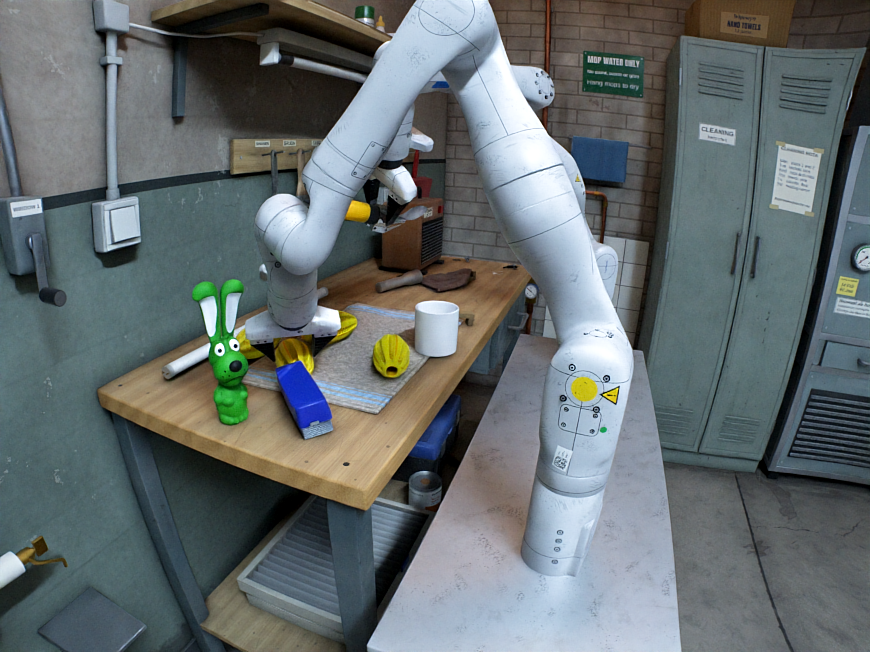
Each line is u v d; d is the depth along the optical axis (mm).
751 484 1918
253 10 739
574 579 584
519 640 492
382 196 1826
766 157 1598
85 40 634
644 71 2077
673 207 1805
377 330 1145
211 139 1002
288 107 1246
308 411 693
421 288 1509
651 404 1054
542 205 484
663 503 726
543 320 2655
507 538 666
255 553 1313
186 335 1037
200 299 660
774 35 1509
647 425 967
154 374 875
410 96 490
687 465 2108
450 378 935
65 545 724
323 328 782
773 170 1603
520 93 522
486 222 2599
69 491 735
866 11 1654
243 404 739
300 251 552
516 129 492
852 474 1765
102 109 703
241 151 1088
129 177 806
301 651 1002
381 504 1469
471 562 620
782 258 1690
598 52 2121
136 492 885
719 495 1870
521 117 500
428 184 2148
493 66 521
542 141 489
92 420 791
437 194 2522
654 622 499
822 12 1696
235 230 1147
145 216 867
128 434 819
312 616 1044
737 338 1856
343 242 1678
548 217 487
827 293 1615
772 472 1928
